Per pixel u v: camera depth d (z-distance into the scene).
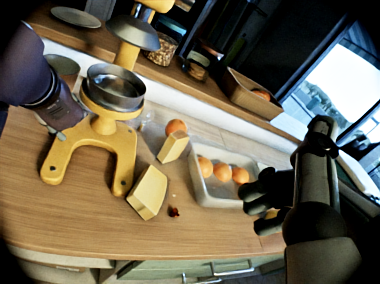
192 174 0.569
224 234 0.475
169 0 0.218
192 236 0.426
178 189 0.501
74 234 0.307
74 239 0.301
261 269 1.367
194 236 0.429
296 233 0.058
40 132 0.400
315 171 0.073
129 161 0.453
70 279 0.787
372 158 1.280
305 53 2.363
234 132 0.929
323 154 0.077
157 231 0.392
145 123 0.569
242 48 3.571
